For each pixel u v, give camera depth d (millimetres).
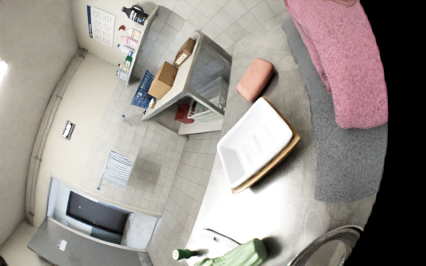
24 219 919
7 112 643
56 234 1085
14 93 706
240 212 175
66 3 906
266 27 259
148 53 1600
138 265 1418
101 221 3377
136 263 1450
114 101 2054
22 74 758
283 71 191
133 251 1738
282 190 130
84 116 1826
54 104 1613
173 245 1468
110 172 1575
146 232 2275
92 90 1922
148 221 2419
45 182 1370
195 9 885
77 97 1802
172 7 929
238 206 185
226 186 229
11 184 733
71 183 1586
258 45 276
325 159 62
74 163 1662
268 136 167
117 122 2037
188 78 943
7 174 666
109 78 2062
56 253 763
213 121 1574
